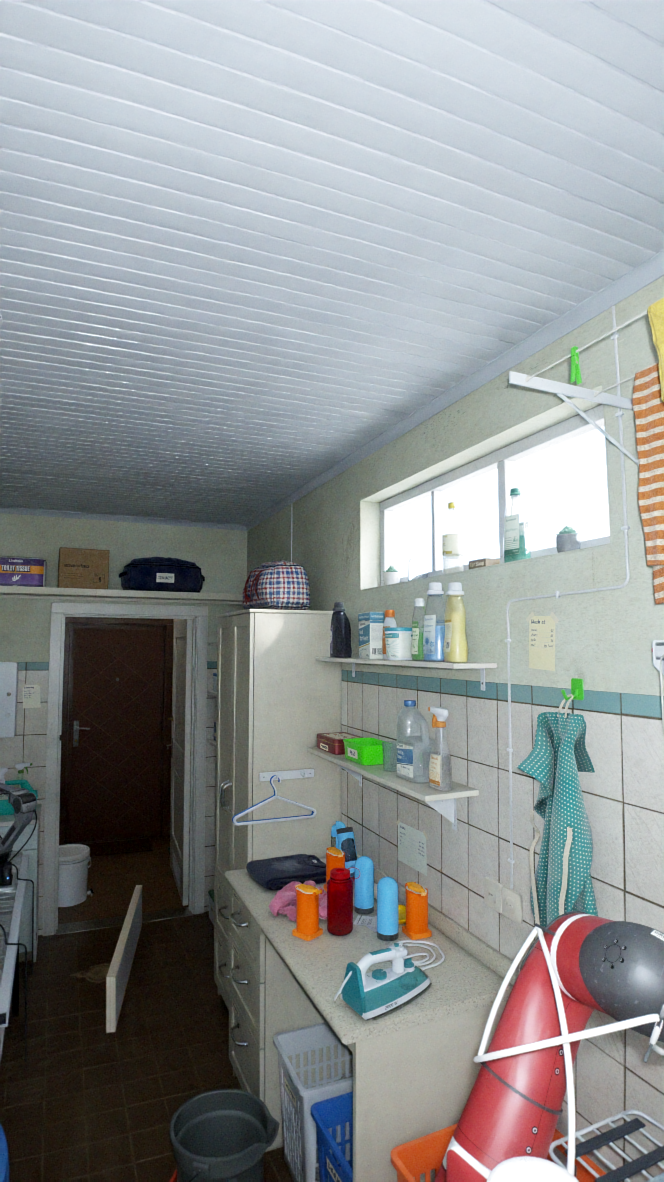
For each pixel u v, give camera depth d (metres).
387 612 2.425
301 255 1.399
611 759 1.488
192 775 4.372
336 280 1.497
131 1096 2.446
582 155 1.088
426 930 2.054
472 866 1.973
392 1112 1.561
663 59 0.888
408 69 0.922
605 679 1.517
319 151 1.090
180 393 2.180
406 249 1.375
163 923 4.087
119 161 1.108
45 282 1.490
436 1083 1.617
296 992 2.267
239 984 2.496
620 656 1.478
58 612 4.054
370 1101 1.540
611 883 1.467
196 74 0.929
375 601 2.674
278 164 1.121
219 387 2.131
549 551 1.854
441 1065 1.627
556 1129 1.529
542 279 1.483
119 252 1.383
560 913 1.451
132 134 1.046
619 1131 1.196
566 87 0.951
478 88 0.958
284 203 1.227
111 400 2.241
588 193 1.184
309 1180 1.906
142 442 2.710
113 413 2.365
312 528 3.395
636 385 1.240
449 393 2.157
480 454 2.150
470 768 2.008
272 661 2.833
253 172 1.142
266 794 2.770
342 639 2.775
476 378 2.022
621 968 0.640
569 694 1.590
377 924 2.049
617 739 1.474
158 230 1.306
